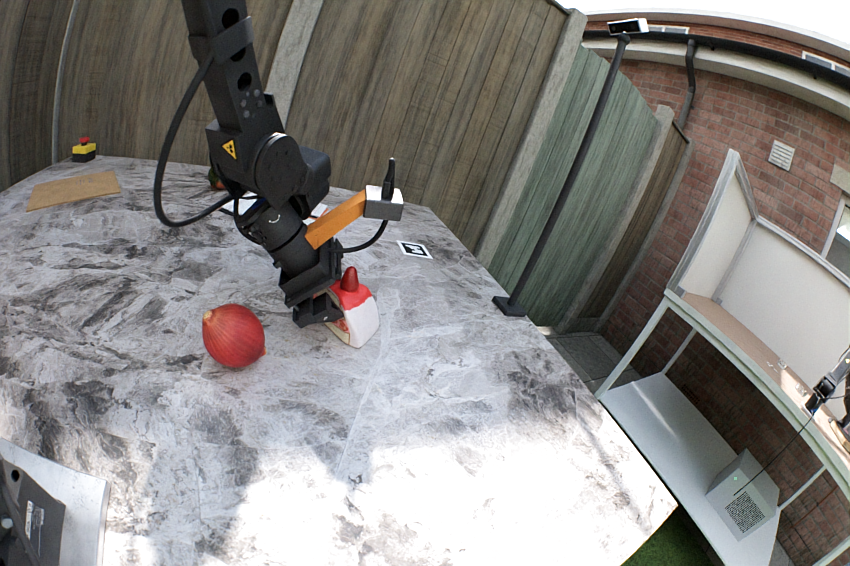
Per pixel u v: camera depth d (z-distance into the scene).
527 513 0.260
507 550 0.217
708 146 1.649
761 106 1.167
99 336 0.233
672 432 1.181
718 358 1.520
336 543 0.188
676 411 1.362
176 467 0.180
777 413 1.004
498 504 0.265
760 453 1.024
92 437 0.146
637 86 2.195
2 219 0.215
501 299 0.677
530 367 0.506
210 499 0.174
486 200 1.414
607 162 1.574
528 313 2.013
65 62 0.405
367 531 0.207
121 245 0.377
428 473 0.281
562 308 2.145
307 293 0.340
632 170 1.686
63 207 0.362
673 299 1.024
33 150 0.410
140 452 0.170
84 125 0.582
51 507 0.059
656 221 2.024
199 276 0.410
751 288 1.256
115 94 0.603
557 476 0.313
